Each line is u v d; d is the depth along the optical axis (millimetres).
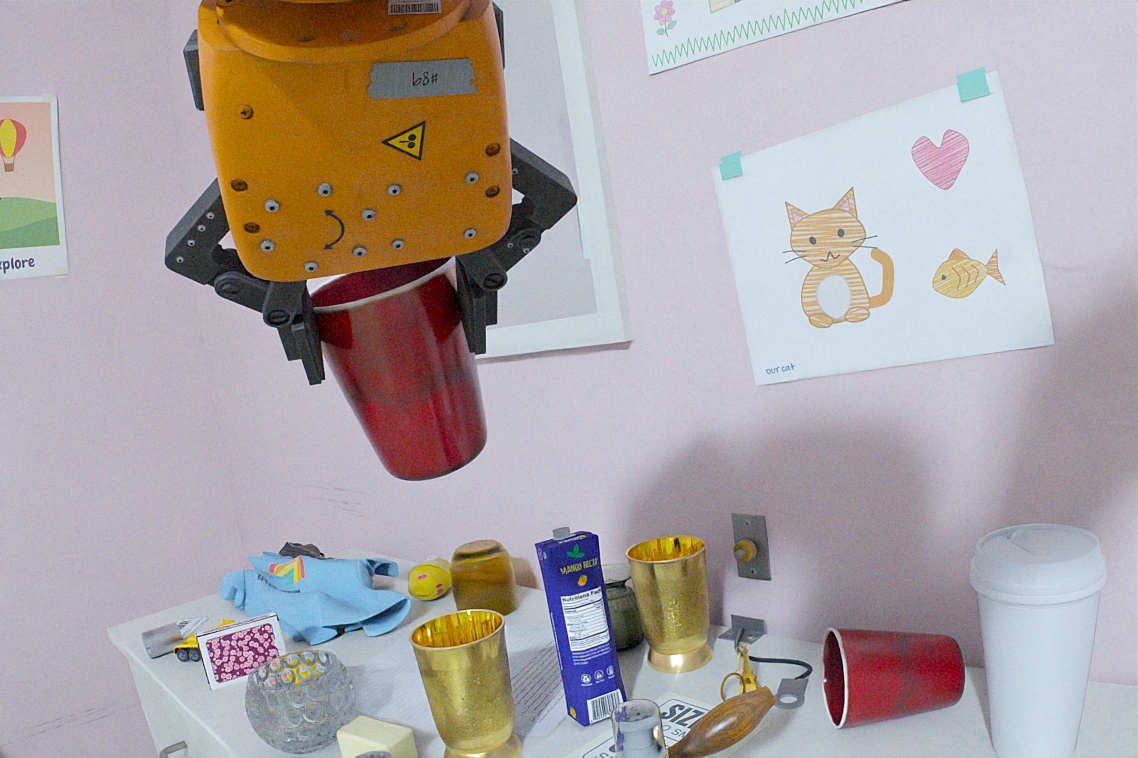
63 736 1463
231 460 1764
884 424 653
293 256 256
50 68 1498
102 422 1592
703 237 751
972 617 620
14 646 1411
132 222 1652
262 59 195
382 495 1274
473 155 245
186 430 1735
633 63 770
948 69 559
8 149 1438
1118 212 492
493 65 223
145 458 1661
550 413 949
